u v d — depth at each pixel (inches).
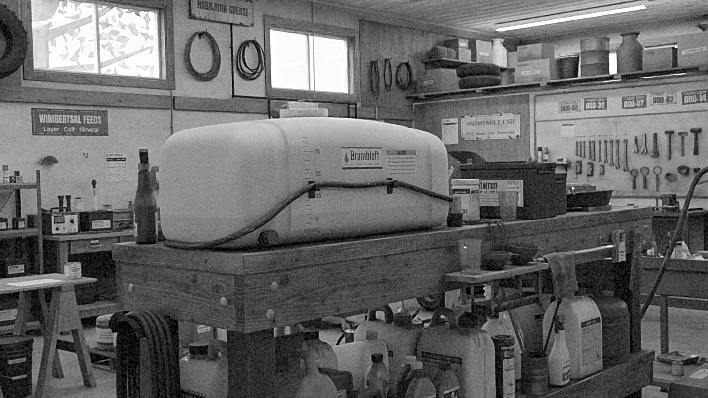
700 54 351.90
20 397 207.86
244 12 375.23
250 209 79.08
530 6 442.31
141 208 90.44
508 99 425.62
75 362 246.85
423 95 454.47
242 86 378.14
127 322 85.67
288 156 82.73
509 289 136.85
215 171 80.65
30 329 285.82
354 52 433.17
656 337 263.47
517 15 467.97
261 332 81.06
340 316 280.37
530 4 440.41
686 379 149.31
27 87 301.89
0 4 288.56
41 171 307.60
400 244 94.18
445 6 436.68
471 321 107.84
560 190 127.59
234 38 374.48
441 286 100.34
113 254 93.15
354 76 433.96
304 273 83.26
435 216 101.00
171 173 85.84
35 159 305.86
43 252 308.02
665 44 487.70
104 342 239.28
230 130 80.24
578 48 525.23
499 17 475.79
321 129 86.94
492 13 463.58
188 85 356.05
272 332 82.13
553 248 120.42
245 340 80.10
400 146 95.74
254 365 80.43
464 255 103.86
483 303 104.36
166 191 86.61
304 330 103.72
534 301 108.52
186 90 355.31
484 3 434.69
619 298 140.86
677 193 366.81
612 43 509.42
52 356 208.64
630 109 381.12
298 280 82.65
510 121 425.11
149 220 90.66
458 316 135.75
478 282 96.88
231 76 373.37
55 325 209.21
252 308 78.25
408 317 112.51
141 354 93.10
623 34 380.37
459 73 436.89
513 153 424.91
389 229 95.78
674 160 367.11
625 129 382.16
